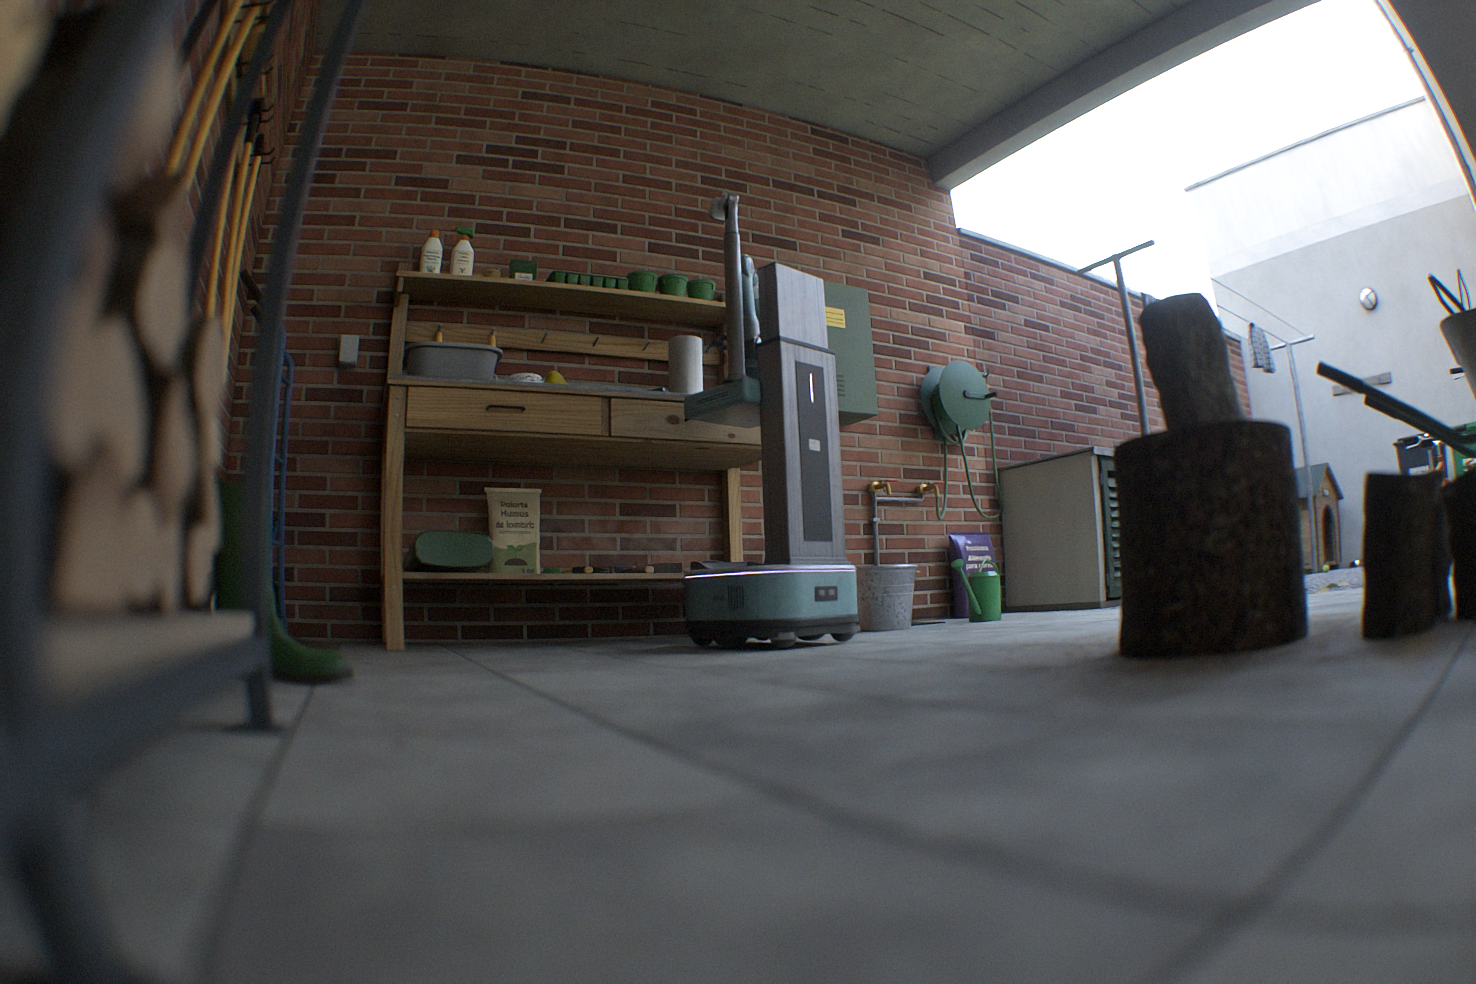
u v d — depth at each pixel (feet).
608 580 9.270
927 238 14.091
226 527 3.972
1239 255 19.770
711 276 11.887
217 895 0.898
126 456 1.227
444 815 1.637
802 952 0.947
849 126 13.400
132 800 1.230
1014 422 14.428
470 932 0.977
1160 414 17.028
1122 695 2.931
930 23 10.117
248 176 7.071
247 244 8.014
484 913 1.062
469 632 9.637
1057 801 1.569
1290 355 15.325
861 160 13.655
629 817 1.714
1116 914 0.899
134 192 1.462
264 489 2.554
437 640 9.441
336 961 0.784
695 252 11.803
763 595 7.539
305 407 8.972
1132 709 2.573
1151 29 9.093
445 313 9.975
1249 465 3.734
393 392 7.888
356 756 2.208
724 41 10.760
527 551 9.408
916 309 13.662
